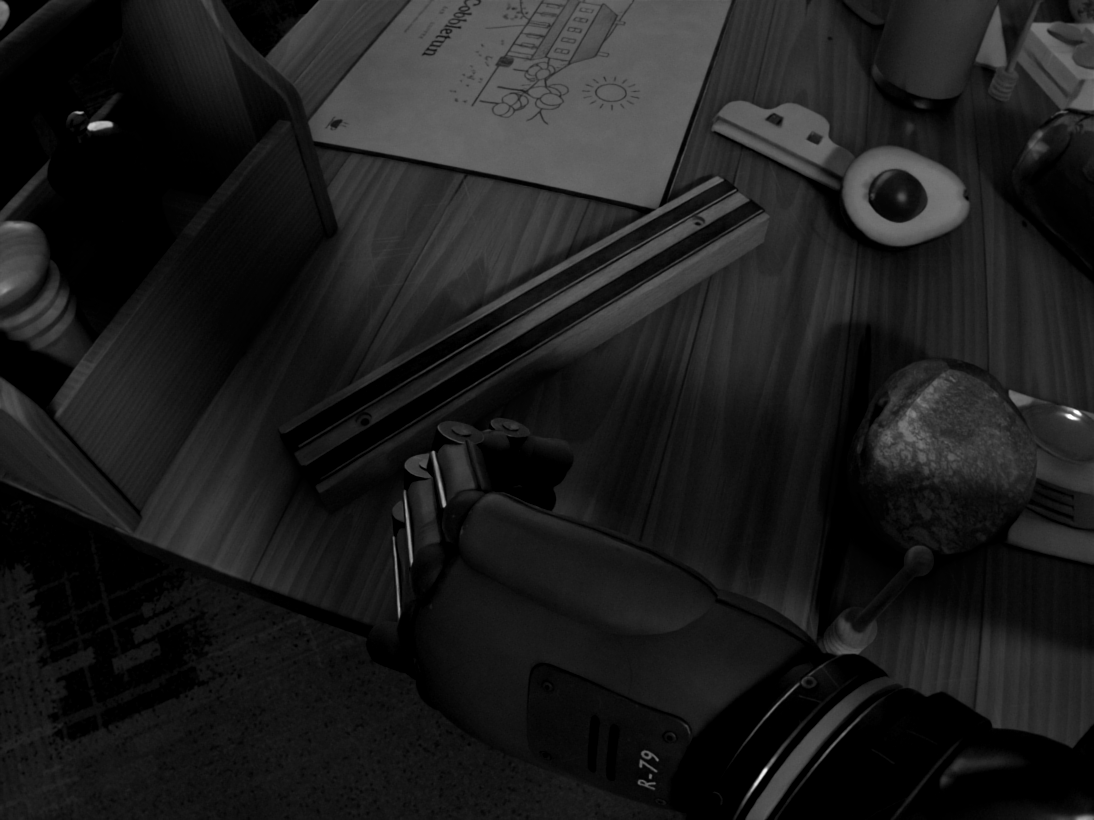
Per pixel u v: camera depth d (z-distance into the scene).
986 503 0.378
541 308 0.480
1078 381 0.475
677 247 0.505
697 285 0.522
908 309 0.509
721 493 0.438
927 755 0.134
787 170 0.585
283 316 0.513
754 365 0.486
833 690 0.154
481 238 0.548
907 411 0.377
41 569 1.187
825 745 0.146
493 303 0.483
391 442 0.431
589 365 0.487
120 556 1.203
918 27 0.567
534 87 0.641
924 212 0.512
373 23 0.710
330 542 0.425
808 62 0.666
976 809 0.125
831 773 0.140
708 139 0.605
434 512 0.227
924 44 0.573
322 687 1.092
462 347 0.464
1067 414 0.449
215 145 0.511
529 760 0.201
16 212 0.439
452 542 0.200
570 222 0.555
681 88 0.639
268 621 1.147
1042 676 0.372
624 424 0.464
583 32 0.688
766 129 0.589
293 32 0.708
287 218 0.497
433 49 0.677
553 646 0.182
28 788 0.991
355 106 0.634
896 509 0.381
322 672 1.104
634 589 0.177
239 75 0.450
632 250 0.504
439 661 0.202
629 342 0.497
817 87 0.645
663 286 0.495
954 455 0.377
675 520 0.430
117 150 0.390
